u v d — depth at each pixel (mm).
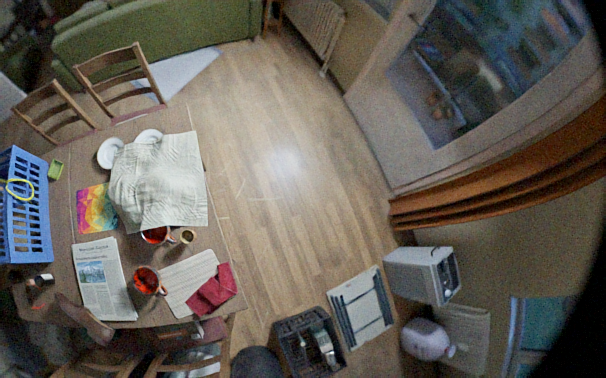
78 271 546
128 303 523
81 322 408
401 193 1363
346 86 1720
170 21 1485
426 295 759
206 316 536
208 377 454
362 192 1455
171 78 1849
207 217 674
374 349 922
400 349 879
